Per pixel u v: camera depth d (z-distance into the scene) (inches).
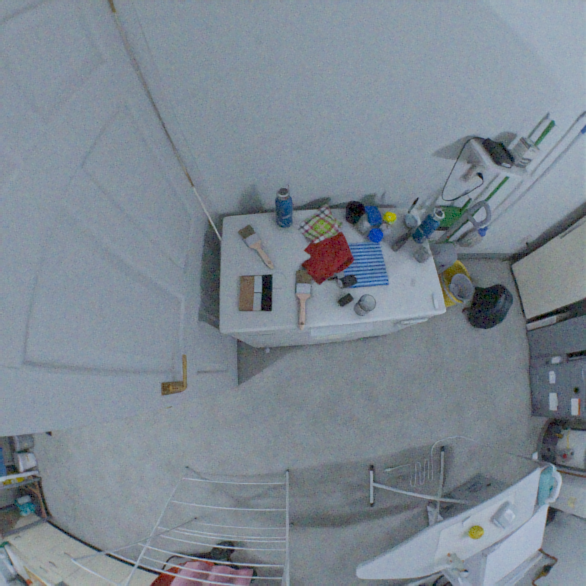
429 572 18.70
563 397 41.55
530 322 66.79
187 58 17.18
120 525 45.96
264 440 59.44
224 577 23.42
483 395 60.00
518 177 25.23
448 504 44.09
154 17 11.18
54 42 5.26
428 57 16.80
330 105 25.55
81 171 13.24
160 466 55.87
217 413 62.00
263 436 59.83
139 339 22.36
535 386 56.12
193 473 55.65
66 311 12.76
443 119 25.54
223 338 55.30
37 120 7.47
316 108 26.03
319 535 48.30
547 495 18.49
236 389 64.28
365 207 41.85
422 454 55.72
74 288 13.72
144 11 10.07
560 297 48.54
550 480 19.69
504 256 75.50
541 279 57.32
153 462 56.18
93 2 5.64
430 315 37.50
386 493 52.30
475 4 7.66
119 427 59.41
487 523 21.03
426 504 49.40
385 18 13.18
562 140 20.36
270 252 40.38
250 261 39.93
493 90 18.16
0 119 4.56
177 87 20.54
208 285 47.08
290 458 57.58
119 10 8.60
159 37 13.68
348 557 44.35
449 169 35.62
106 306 17.54
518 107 18.97
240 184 39.61
